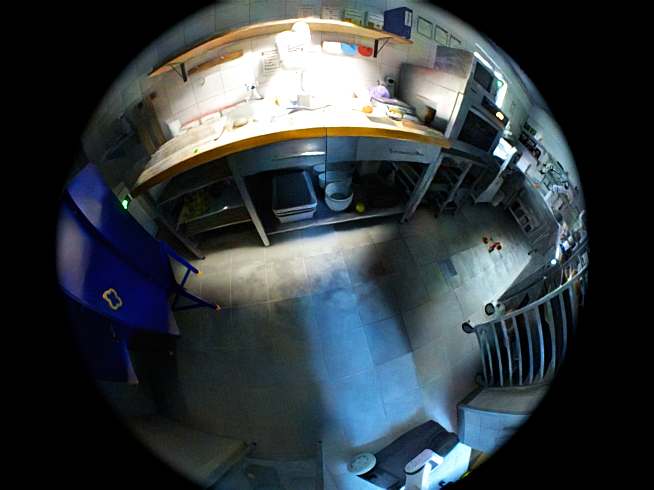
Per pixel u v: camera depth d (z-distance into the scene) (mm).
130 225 438
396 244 1348
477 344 842
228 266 1220
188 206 940
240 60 540
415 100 812
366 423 646
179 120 734
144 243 530
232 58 493
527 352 312
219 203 962
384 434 576
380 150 750
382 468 310
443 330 956
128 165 712
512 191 1460
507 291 884
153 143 746
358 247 1327
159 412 409
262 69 666
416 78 665
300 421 664
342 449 528
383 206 1325
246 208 946
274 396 754
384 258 1278
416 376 801
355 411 705
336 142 680
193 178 747
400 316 1040
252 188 1208
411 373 819
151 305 397
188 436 318
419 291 1131
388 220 1483
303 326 1014
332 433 613
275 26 302
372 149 740
